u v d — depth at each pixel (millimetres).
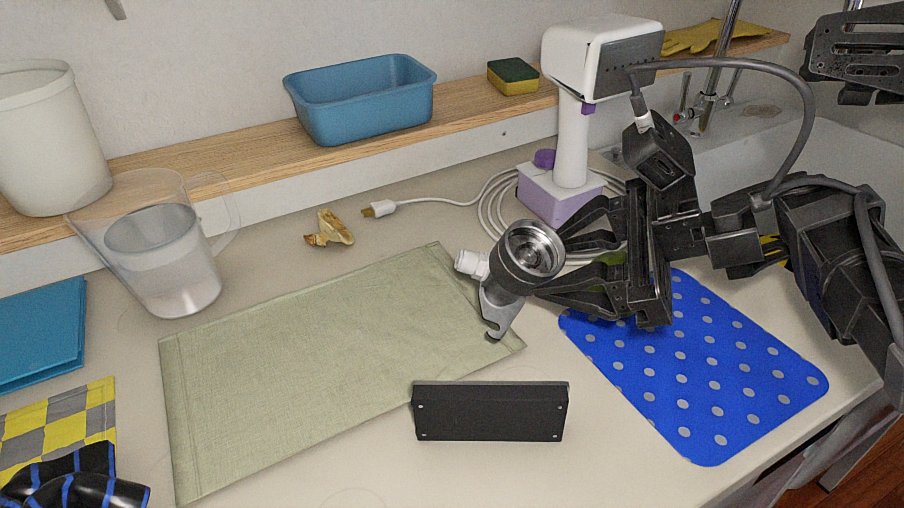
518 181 747
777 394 493
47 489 358
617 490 427
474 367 521
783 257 380
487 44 946
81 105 615
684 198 385
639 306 374
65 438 479
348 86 838
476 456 454
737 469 438
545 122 909
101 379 532
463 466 447
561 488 430
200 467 446
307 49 799
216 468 445
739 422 471
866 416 644
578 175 677
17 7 613
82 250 652
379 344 550
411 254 664
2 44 625
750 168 1078
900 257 275
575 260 658
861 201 264
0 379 514
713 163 1004
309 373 523
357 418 479
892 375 220
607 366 524
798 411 478
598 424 475
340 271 655
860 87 394
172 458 454
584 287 408
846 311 266
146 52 700
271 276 651
